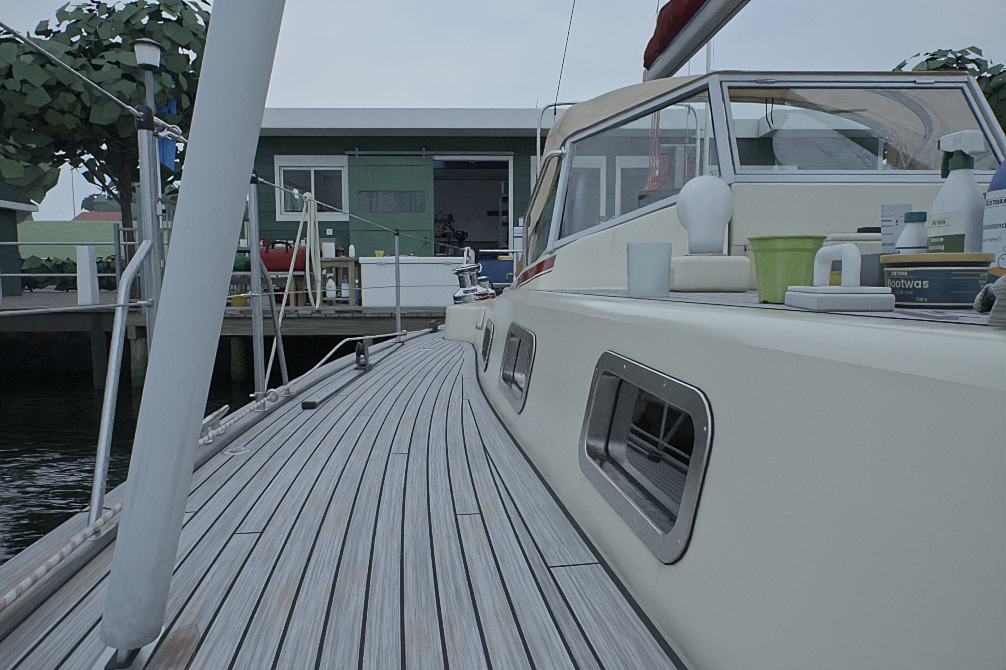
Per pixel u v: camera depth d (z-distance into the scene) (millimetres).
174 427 556
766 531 525
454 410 1782
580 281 2127
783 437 525
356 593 744
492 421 1643
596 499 901
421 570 803
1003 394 351
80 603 722
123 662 601
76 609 709
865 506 430
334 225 9931
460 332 3775
